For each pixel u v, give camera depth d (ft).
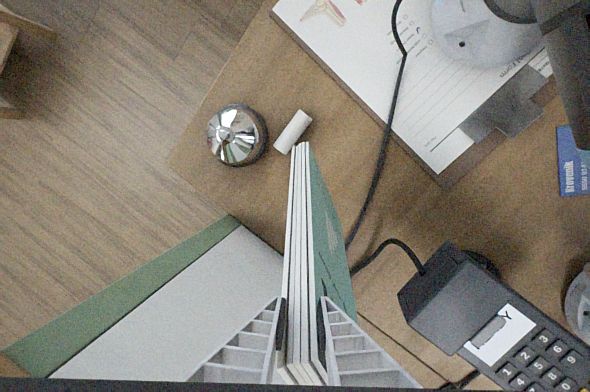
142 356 0.621
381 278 1.400
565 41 0.703
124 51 3.930
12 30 3.583
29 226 4.559
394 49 1.235
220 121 1.256
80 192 4.342
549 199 1.246
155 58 3.884
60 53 4.065
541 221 1.263
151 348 0.647
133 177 4.183
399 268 1.380
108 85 4.033
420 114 1.257
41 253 4.601
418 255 1.359
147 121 4.029
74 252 4.511
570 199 1.234
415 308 0.941
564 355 0.932
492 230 1.297
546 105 1.196
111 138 4.143
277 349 0.351
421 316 0.916
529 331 0.937
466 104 1.226
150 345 0.652
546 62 1.164
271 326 0.363
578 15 0.641
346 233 1.392
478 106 1.221
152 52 3.878
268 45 1.317
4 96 4.288
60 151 4.289
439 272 0.953
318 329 0.382
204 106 1.400
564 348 0.923
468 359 0.978
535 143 1.222
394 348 1.442
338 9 1.244
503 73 1.191
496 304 0.878
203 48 3.774
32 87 4.202
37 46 4.099
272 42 1.313
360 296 1.428
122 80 3.994
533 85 1.164
